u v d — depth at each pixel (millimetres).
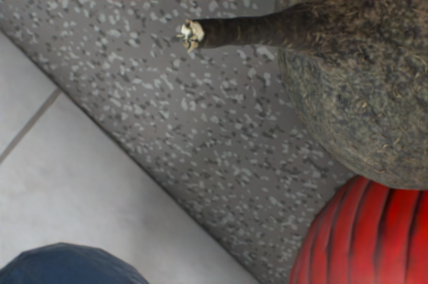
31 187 376
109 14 355
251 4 320
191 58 352
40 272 70
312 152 357
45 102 393
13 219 367
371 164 237
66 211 382
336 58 220
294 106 255
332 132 238
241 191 393
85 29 367
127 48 364
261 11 320
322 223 296
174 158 398
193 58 351
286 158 366
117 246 392
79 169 393
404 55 213
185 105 372
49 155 386
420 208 262
